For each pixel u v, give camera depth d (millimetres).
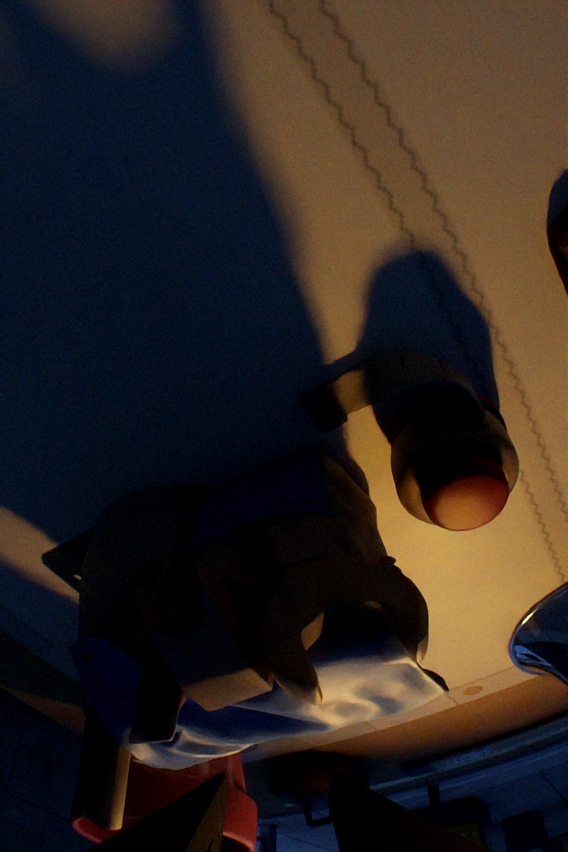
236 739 223
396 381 233
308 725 217
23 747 1831
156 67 177
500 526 311
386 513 302
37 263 219
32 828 1638
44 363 247
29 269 221
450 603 352
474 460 222
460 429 228
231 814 311
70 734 2072
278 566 209
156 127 190
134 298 230
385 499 296
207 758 243
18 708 1917
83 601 255
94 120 187
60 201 205
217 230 214
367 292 230
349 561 203
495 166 198
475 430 228
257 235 216
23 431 269
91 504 298
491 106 185
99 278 224
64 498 296
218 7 165
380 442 275
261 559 229
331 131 192
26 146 191
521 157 196
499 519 307
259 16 167
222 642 175
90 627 242
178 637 178
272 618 184
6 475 286
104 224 211
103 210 208
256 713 219
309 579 198
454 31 169
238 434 271
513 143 193
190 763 248
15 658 400
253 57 176
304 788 475
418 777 549
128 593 242
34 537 314
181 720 220
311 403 249
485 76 178
